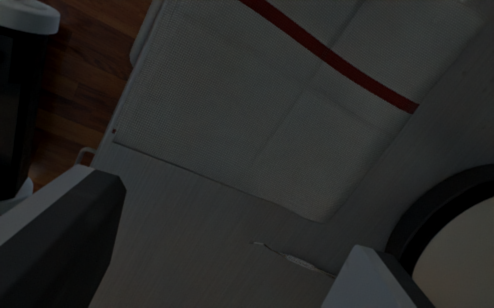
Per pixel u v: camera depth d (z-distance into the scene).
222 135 0.259
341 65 0.253
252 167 0.277
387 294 0.054
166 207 0.285
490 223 0.292
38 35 0.894
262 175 0.281
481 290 0.274
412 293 0.055
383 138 0.275
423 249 0.323
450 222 0.312
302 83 0.253
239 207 0.299
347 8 0.234
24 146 0.979
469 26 0.241
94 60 1.054
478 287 0.276
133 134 0.245
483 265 0.278
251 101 0.252
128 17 1.019
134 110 0.236
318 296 0.374
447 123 0.303
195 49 0.225
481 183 0.312
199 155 0.263
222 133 0.258
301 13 0.230
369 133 0.272
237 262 0.328
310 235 0.331
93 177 0.057
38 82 0.956
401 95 0.261
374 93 0.264
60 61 1.036
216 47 0.228
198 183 0.281
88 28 1.011
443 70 0.257
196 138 0.255
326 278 0.363
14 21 0.803
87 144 1.167
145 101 0.234
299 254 0.339
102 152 0.253
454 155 0.321
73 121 1.124
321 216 0.305
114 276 0.307
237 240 0.316
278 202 0.296
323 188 0.289
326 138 0.276
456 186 0.318
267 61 0.241
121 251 0.296
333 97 0.263
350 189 0.298
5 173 0.954
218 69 0.235
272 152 0.274
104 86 1.094
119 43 1.046
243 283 0.342
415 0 0.239
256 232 0.316
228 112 0.252
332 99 0.264
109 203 0.054
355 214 0.330
